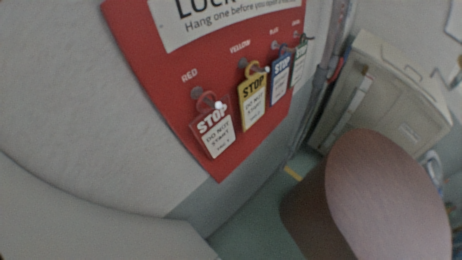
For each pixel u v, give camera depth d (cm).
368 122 74.3
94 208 14.1
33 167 5.6
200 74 18.4
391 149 36.3
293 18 24.9
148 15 9.6
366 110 70.9
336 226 28.6
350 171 36.1
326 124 107.4
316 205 40.2
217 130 24.1
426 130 37.2
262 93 28.2
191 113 21.2
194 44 15.1
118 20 7.9
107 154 14.7
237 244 109.6
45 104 6.1
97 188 15.0
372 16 65.3
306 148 152.0
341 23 41.3
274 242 106.8
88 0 5.1
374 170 34.2
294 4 21.9
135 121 16.1
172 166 26.2
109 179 16.3
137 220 22.8
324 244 39.5
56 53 5.3
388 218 24.1
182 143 25.0
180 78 16.6
